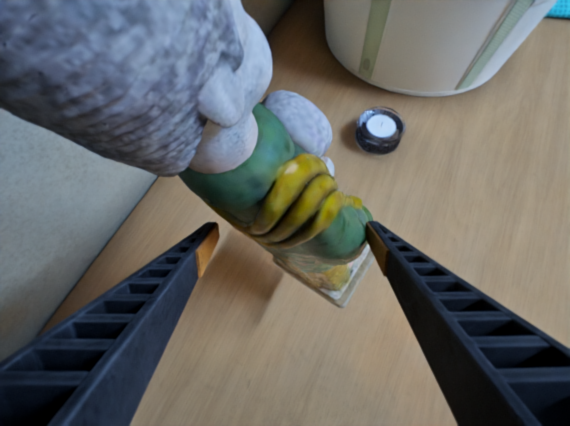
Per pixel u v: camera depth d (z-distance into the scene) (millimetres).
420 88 452
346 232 107
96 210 352
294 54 518
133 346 62
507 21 347
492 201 391
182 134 53
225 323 339
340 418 298
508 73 484
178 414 304
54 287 340
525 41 514
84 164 314
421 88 452
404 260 94
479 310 75
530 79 477
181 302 89
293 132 106
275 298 349
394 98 469
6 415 52
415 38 373
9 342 314
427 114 454
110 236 389
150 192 413
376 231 119
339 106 466
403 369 314
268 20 529
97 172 333
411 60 404
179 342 332
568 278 347
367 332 330
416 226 380
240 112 57
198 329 337
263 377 315
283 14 568
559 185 397
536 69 486
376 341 326
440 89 452
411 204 393
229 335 334
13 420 52
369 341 327
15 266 288
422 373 312
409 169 415
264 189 81
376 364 317
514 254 361
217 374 318
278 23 554
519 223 377
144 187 411
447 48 378
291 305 345
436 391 305
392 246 104
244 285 356
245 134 72
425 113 455
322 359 321
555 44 509
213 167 75
